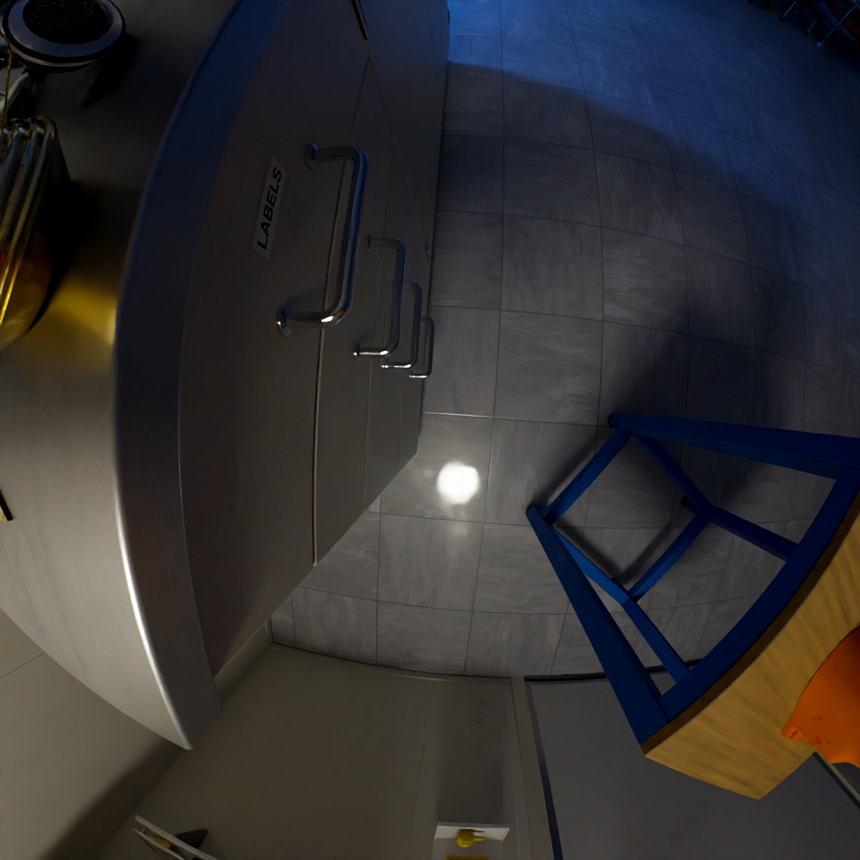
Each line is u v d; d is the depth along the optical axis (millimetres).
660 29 803
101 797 240
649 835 347
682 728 191
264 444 179
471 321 967
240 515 157
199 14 65
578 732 742
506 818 481
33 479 80
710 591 937
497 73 905
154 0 67
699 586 941
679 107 843
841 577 169
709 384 910
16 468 82
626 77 856
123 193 70
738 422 904
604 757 630
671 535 944
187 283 97
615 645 348
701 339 905
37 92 78
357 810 492
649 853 298
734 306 884
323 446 266
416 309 455
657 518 946
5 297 50
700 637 946
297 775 564
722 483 919
